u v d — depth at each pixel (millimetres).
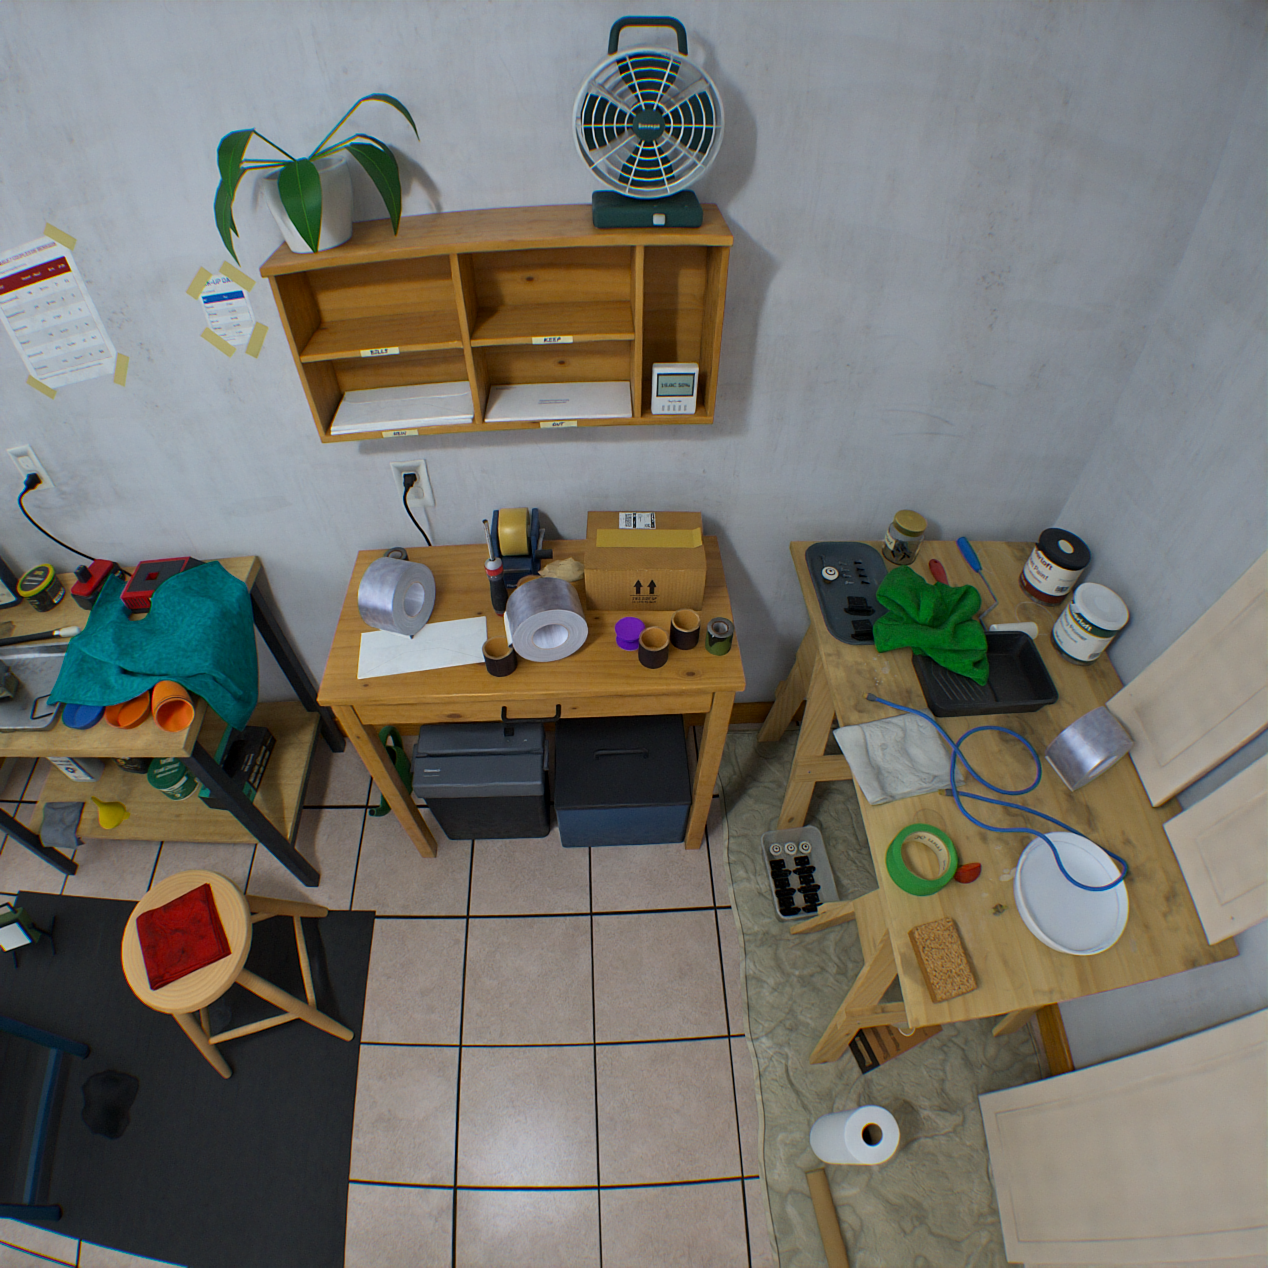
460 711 1253
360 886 1738
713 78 791
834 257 1003
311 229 746
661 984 1592
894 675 1234
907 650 1270
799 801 1701
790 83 793
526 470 1323
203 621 1270
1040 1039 1462
